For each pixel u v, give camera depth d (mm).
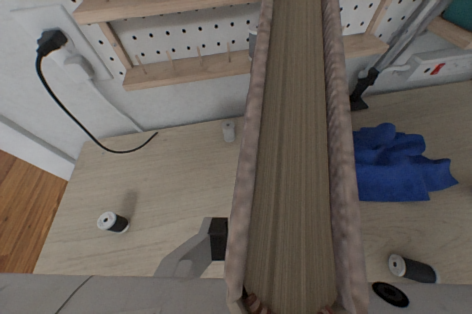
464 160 347
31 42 270
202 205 327
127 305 50
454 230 282
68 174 540
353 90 430
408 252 270
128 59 284
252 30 249
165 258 75
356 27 309
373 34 311
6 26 250
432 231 283
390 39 311
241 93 414
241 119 441
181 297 52
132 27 257
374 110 432
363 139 355
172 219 317
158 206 331
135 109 403
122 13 200
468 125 392
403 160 299
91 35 257
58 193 1307
